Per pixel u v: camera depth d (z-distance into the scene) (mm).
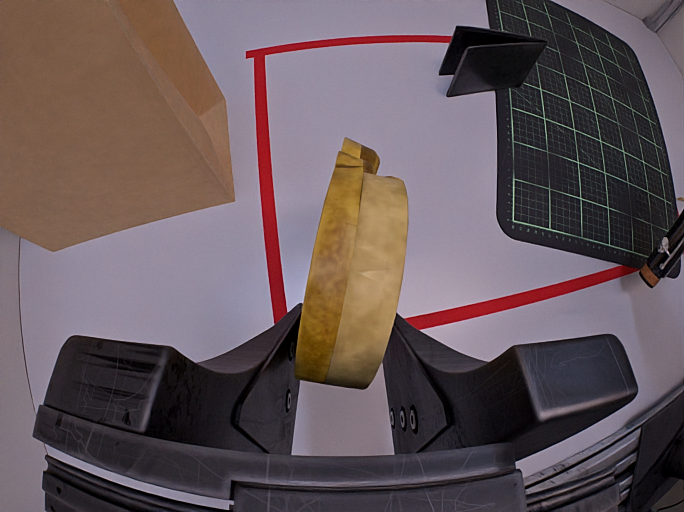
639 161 361
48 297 308
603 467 259
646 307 330
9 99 107
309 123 349
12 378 257
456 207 339
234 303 317
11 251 297
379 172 342
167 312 313
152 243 323
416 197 339
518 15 392
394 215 72
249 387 68
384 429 303
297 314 129
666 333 326
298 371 78
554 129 358
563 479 260
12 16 57
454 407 57
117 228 316
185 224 328
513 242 336
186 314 314
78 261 317
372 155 139
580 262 336
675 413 262
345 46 368
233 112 349
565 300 328
